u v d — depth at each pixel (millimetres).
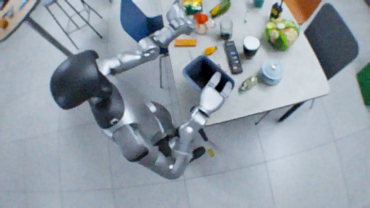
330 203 1197
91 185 1618
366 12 1644
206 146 1554
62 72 356
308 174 1318
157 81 1828
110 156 1676
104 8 2372
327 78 1050
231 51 926
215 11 998
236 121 1572
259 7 1000
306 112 1475
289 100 820
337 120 1392
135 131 510
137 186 1547
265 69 813
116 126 510
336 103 1437
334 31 904
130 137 499
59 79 354
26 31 2734
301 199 1267
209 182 1457
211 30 1017
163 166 571
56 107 1988
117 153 1673
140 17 1381
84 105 1910
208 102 637
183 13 712
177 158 610
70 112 1921
